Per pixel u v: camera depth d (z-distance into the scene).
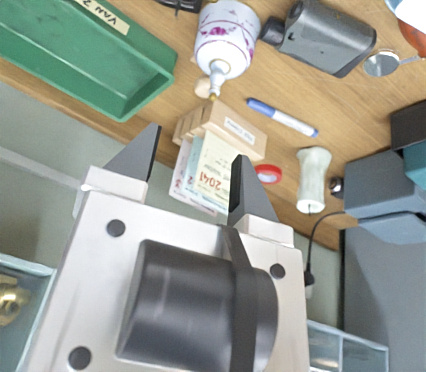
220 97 0.607
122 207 0.127
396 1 0.288
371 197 0.627
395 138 0.537
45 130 0.604
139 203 0.132
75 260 0.111
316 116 0.607
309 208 0.649
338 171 0.743
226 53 0.430
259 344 0.106
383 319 0.844
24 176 0.566
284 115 0.606
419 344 0.767
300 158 0.693
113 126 0.655
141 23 0.501
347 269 0.969
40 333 0.098
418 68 0.486
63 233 0.580
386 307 0.850
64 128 0.624
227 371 0.107
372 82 0.521
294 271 0.141
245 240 0.140
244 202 0.169
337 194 0.765
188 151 0.652
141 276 0.101
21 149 0.573
